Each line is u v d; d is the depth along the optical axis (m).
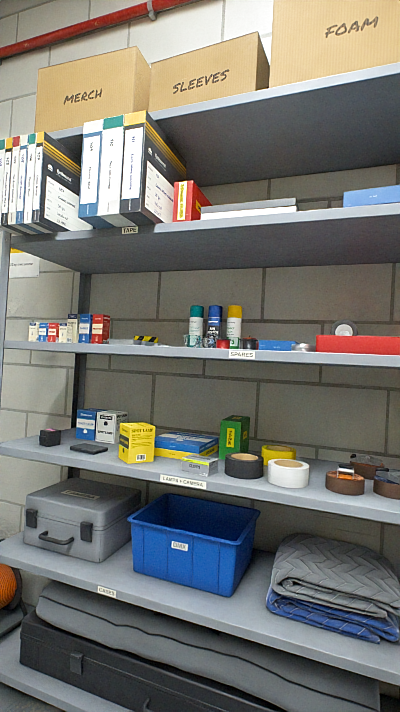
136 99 1.272
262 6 1.530
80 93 1.326
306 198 1.442
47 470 1.815
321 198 1.424
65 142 1.300
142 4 1.663
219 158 1.349
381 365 0.913
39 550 1.343
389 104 1.032
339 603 0.994
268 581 1.226
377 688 1.021
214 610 1.067
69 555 1.315
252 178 1.479
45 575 1.231
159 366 1.630
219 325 1.371
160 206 1.159
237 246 1.225
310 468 1.242
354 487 0.992
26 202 1.199
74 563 1.271
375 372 1.337
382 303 1.339
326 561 1.132
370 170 1.368
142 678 1.157
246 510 1.379
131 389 1.674
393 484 0.983
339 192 1.401
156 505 1.399
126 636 1.171
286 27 1.069
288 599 1.062
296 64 1.057
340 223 0.989
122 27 1.760
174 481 1.087
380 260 1.294
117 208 1.079
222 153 1.316
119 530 1.373
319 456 1.392
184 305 1.600
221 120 1.138
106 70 1.295
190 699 1.100
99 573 1.220
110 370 1.715
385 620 0.991
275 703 1.005
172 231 1.120
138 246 1.283
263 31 1.524
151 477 1.113
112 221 1.142
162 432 1.613
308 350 1.090
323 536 1.377
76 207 1.334
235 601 1.113
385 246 1.148
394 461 1.308
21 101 1.958
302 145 1.243
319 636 0.986
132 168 1.066
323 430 1.390
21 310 1.906
